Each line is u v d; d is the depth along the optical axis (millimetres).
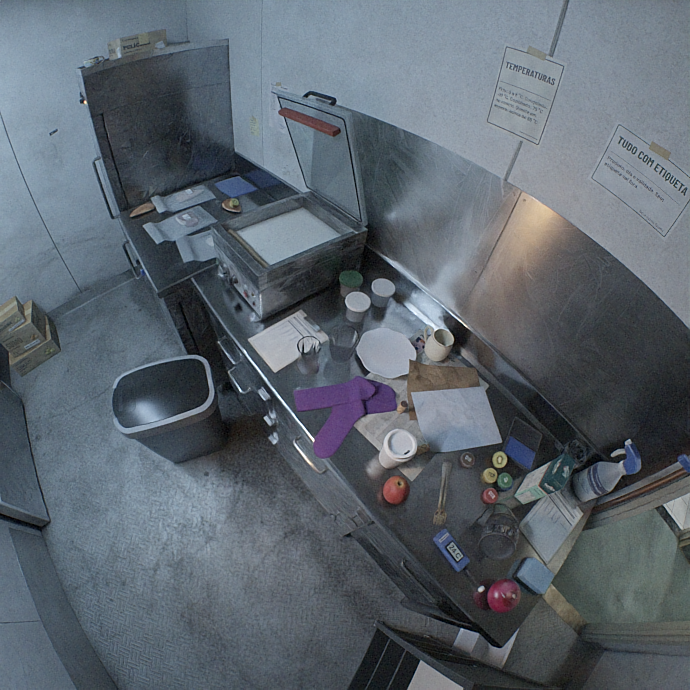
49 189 1474
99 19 955
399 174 900
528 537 676
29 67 887
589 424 737
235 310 1065
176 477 1539
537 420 879
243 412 1803
